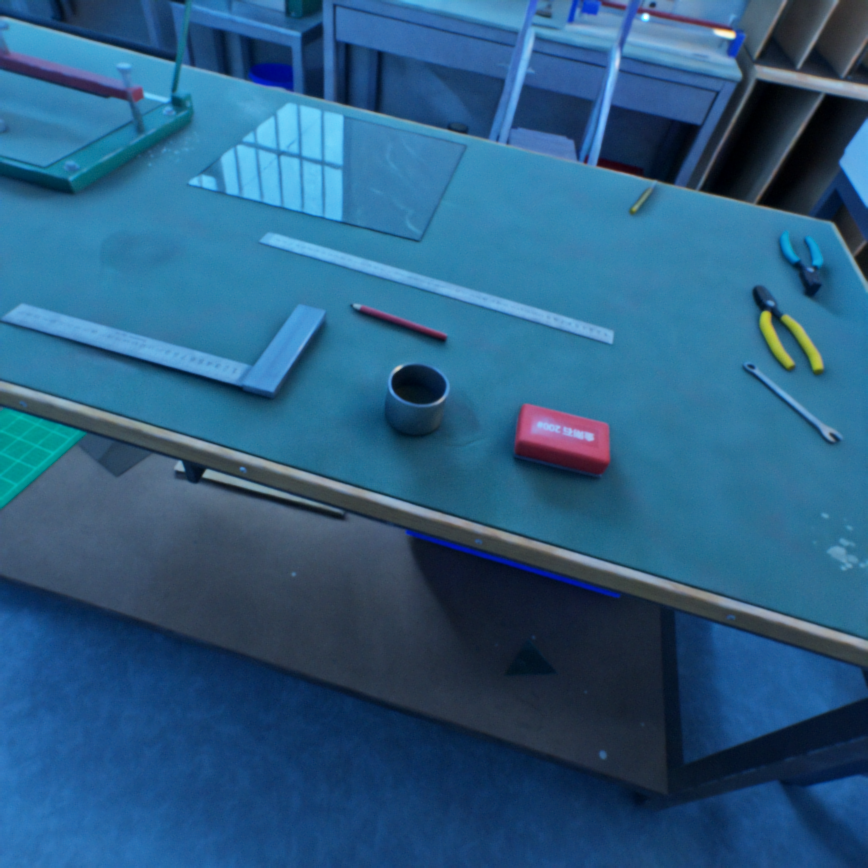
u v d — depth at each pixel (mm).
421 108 2713
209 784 1018
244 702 1114
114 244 719
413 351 655
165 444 533
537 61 1927
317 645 1072
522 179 1016
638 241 914
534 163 1073
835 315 837
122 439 548
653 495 556
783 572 515
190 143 938
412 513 507
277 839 979
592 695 1076
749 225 1012
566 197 990
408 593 1167
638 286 819
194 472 677
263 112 1066
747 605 488
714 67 1839
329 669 1045
